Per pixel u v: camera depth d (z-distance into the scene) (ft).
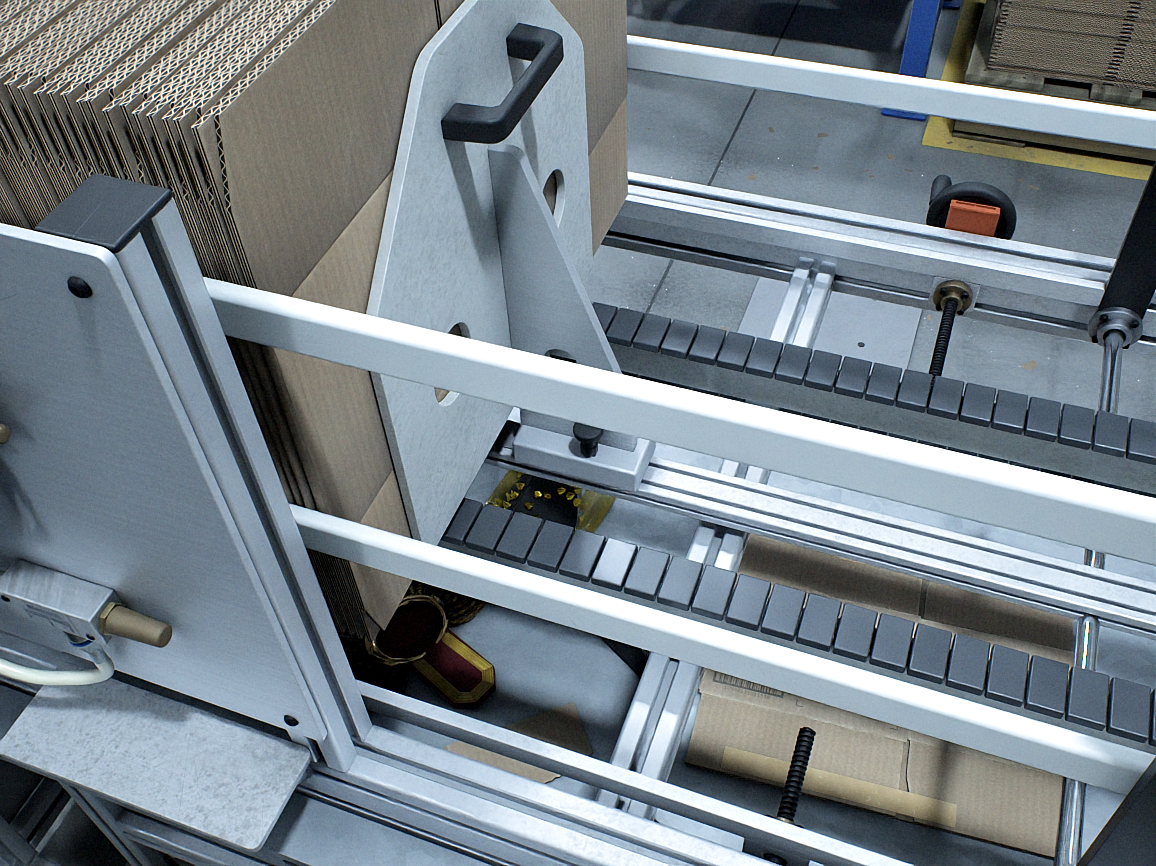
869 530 2.988
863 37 8.222
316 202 1.947
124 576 2.149
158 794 2.465
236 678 2.323
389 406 2.343
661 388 1.601
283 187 1.842
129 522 1.967
